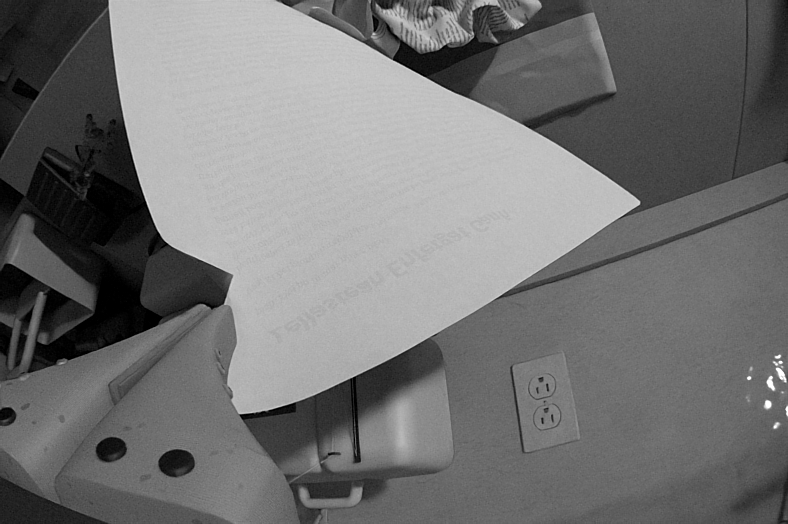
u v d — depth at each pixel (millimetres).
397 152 190
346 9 257
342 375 116
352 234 160
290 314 139
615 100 376
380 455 311
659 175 473
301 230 158
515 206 182
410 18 275
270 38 199
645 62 332
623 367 485
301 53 203
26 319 599
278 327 135
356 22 263
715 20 273
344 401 342
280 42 200
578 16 296
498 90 367
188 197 147
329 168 175
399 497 545
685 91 356
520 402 526
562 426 488
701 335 446
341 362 121
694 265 484
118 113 339
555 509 448
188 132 157
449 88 363
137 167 139
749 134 398
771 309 401
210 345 82
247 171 163
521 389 533
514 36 317
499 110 388
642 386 463
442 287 145
